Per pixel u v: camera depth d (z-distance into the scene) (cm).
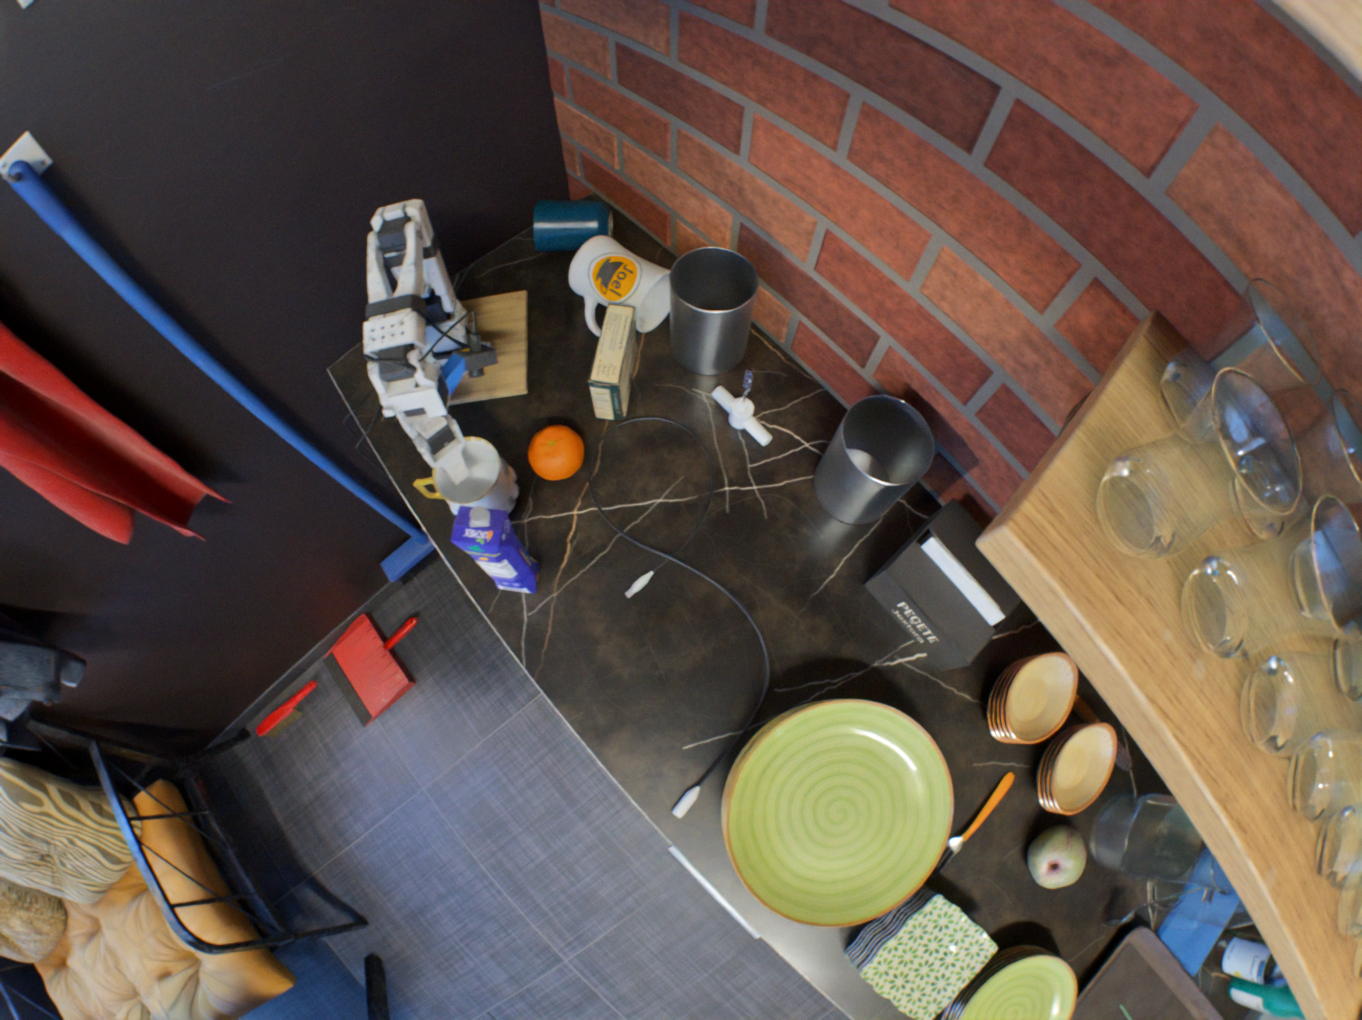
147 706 95.5
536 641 61.0
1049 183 29.7
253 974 77.2
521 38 58.7
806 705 54.5
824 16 32.9
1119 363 27.3
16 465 36.7
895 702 59.1
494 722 141.7
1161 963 44.8
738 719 58.6
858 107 37.9
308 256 63.5
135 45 26.1
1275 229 18.1
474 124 66.0
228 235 51.8
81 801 69.6
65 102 24.0
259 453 81.5
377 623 149.3
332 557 118.8
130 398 54.4
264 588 106.4
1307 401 21.5
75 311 40.2
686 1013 116.1
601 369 61.8
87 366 45.9
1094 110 23.3
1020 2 21.6
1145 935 46.3
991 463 54.1
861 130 39.3
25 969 62.4
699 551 64.4
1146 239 26.3
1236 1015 39.0
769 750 51.3
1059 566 23.0
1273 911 16.2
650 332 73.8
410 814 132.5
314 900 121.6
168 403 60.5
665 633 61.5
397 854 128.5
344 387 71.3
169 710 103.5
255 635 114.6
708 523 65.5
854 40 32.9
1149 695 20.9
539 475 64.8
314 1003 109.6
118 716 88.2
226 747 121.8
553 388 71.0
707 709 58.9
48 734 65.4
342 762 136.0
